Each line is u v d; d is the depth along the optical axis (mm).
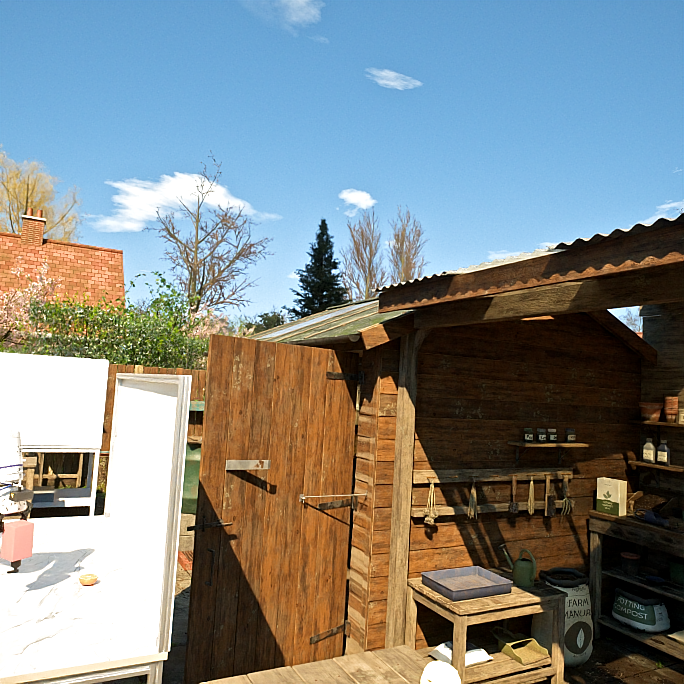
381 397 3483
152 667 1763
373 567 3404
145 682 3168
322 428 3426
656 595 4076
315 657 3364
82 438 6292
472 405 3812
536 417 4079
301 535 3289
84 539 2924
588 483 4304
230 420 2925
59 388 6212
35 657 1693
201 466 2799
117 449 3380
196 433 9239
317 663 1889
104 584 2314
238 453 2961
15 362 6038
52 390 6181
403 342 3501
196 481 5466
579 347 4317
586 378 4340
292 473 3241
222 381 2891
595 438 4357
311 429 3357
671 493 4284
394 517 3421
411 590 3414
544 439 3914
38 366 6132
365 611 3354
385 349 3511
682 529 3696
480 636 3761
